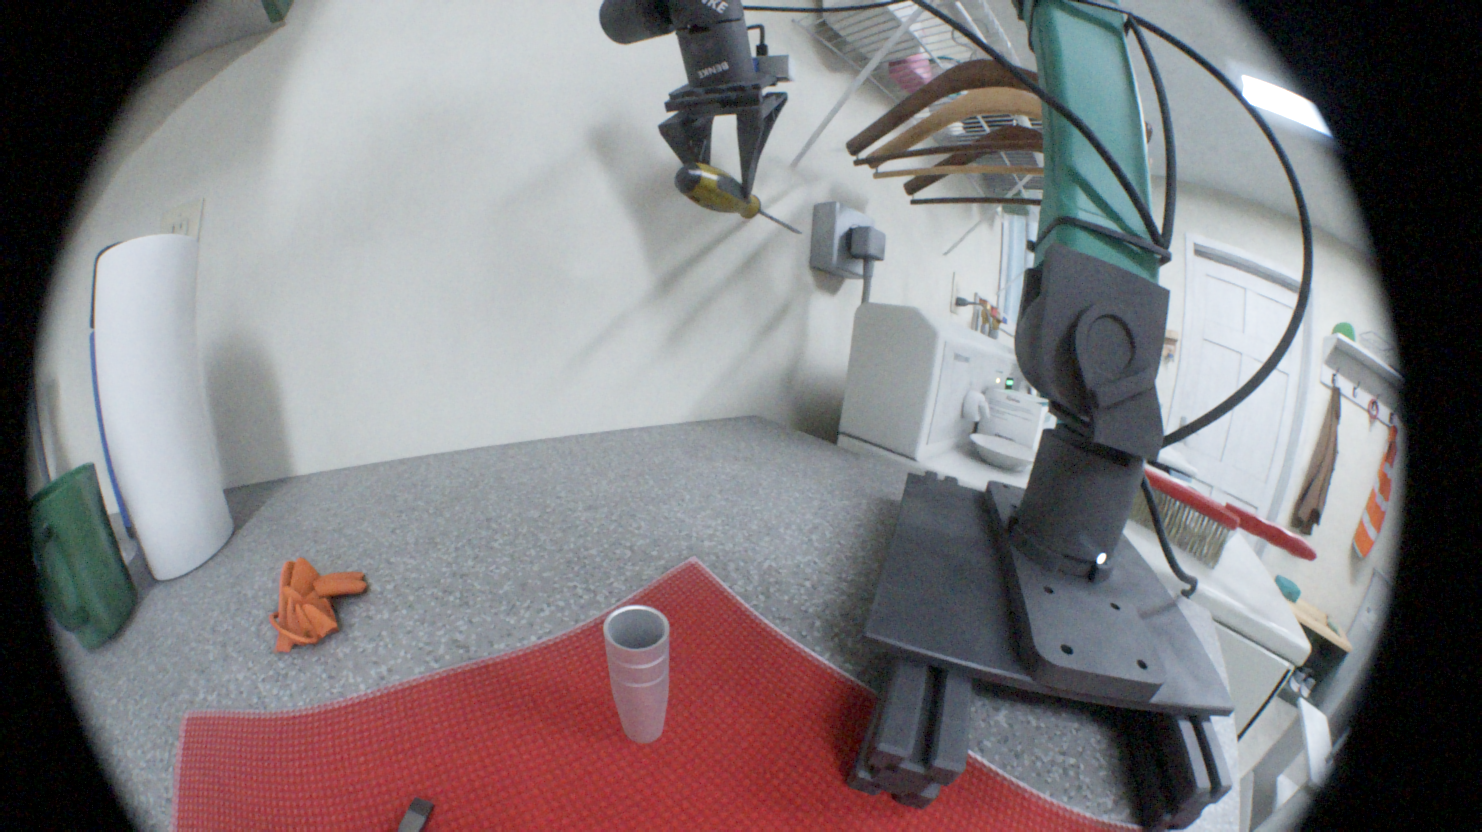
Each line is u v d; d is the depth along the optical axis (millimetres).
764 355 569
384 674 108
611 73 300
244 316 168
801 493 326
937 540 184
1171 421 1126
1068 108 74
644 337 451
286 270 188
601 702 124
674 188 403
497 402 372
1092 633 93
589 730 112
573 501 279
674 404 505
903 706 96
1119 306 90
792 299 566
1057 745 90
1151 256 78
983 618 124
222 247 123
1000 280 1110
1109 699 73
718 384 536
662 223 412
